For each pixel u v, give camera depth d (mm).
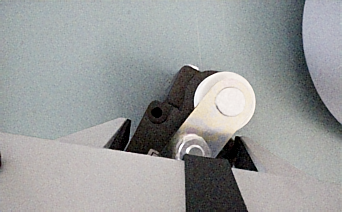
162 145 91
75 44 132
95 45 133
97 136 80
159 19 136
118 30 134
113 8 134
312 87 143
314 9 118
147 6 135
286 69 141
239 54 139
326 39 112
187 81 102
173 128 92
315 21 117
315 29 117
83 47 133
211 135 82
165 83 136
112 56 134
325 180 143
